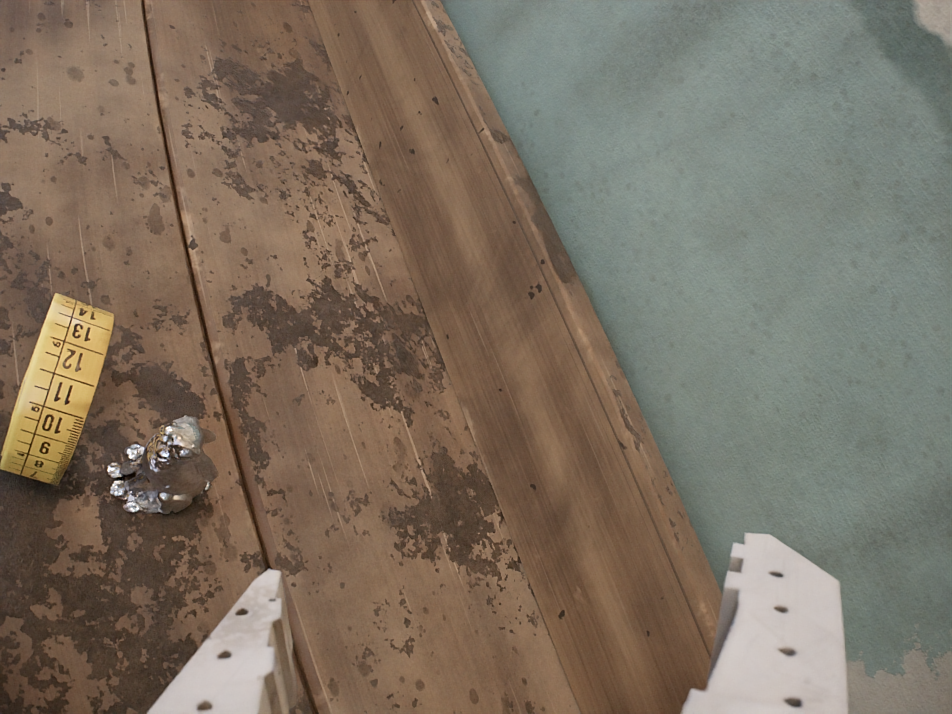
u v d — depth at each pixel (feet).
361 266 1.246
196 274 1.009
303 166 1.275
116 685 0.660
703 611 0.912
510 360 1.149
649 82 1.062
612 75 1.109
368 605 0.920
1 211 0.825
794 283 0.915
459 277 1.227
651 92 1.060
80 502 0.734
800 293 0.910
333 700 0.816
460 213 1.223
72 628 0.660
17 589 0.640
